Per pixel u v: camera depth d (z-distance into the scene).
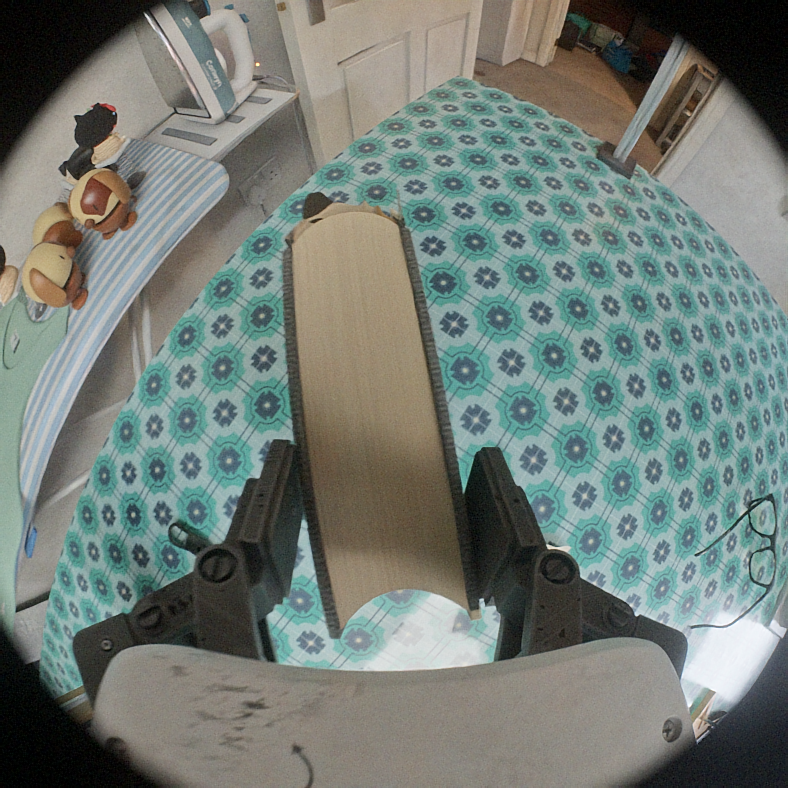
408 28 0.552
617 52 1.594
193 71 0.253
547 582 0.066
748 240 0.756
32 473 0.252
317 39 0.419
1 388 0.263
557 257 0.335
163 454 0.298
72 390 0.283
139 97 0.351
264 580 0.070
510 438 0.297
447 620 0.264
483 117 0.391
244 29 0.266
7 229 0.269
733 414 0.294
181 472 0.294
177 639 0.053
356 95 0.652
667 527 0.272
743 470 0.279
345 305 0.115
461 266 0.332
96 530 0.279
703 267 0.338
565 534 0.277
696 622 0.242
